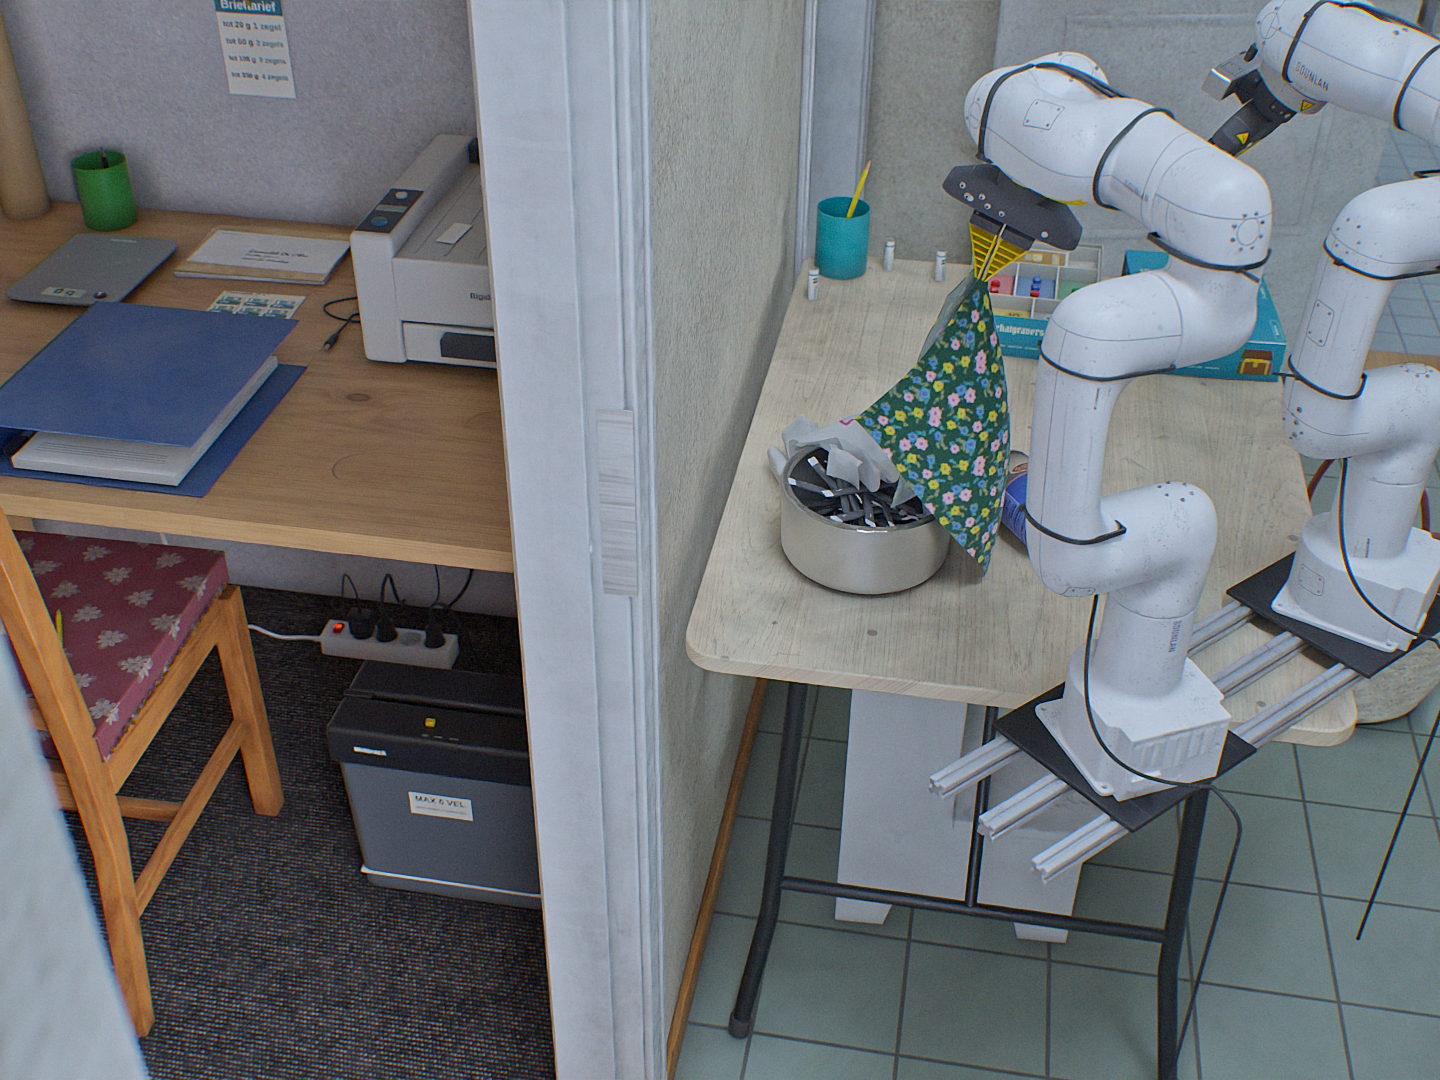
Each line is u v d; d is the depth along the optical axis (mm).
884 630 1679
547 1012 2168
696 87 1524
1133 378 1228
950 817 2158
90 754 1904
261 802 2451
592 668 1505
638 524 1423
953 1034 2145
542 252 1258
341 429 1973
